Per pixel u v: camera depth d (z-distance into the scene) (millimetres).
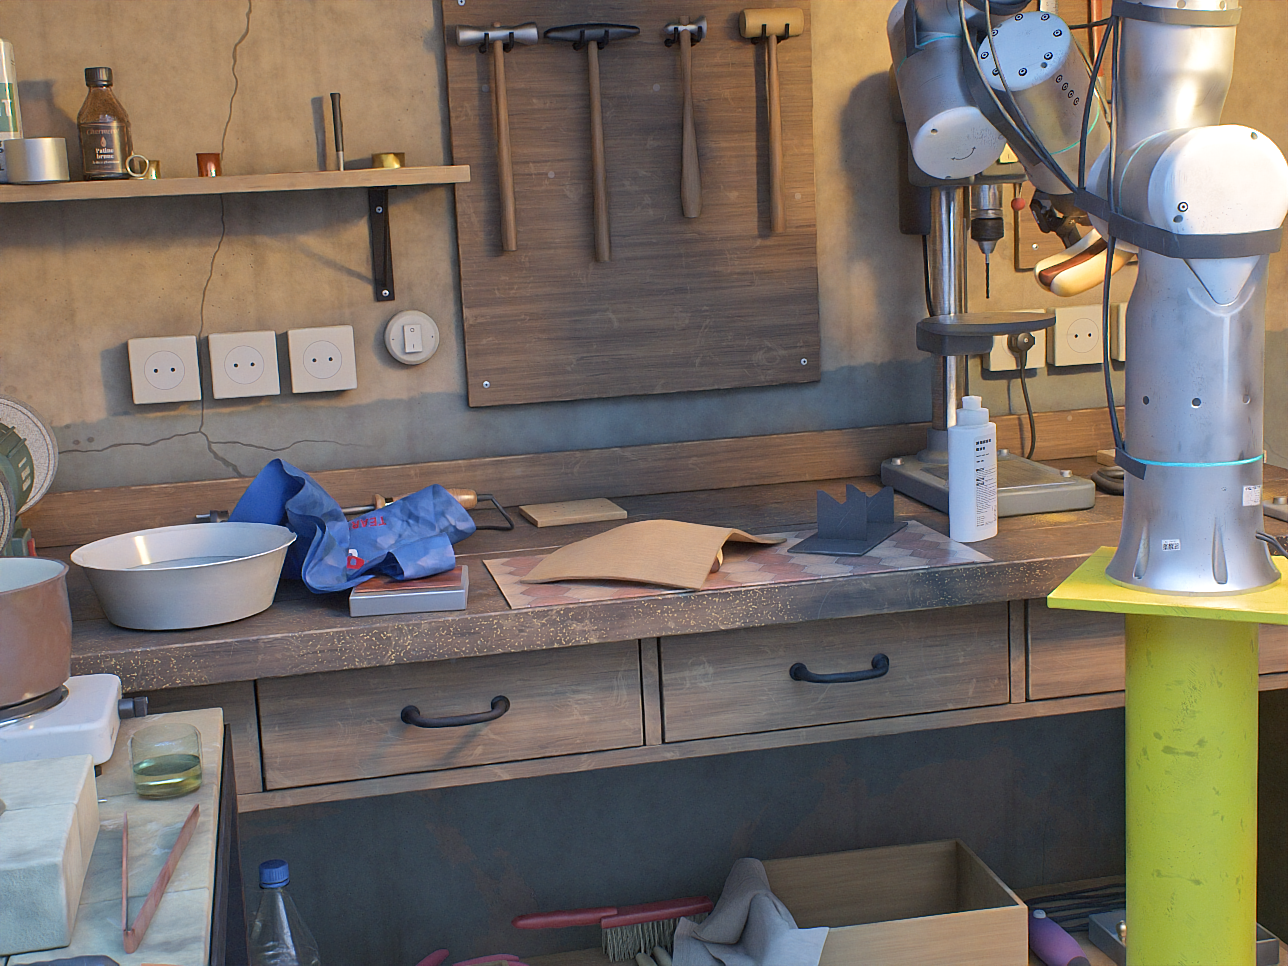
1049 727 2607
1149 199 1556
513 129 2273
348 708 1803
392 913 2431
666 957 2309
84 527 2231
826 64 2367
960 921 2172
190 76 2193
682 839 2508
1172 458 1588
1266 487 2234
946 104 1786
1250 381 1576
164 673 1711
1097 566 1718
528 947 2483
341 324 2283
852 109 2386
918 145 1808
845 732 1934
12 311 2193
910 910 2414
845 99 2381
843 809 2555
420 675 1814
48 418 2223
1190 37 1585
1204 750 1627
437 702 1823
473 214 2279
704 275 2360
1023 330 2137
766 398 2427
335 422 2302
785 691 1906
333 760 1809
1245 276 1547
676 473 2390
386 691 1809
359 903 2418
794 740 1923
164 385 2214
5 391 2207
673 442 2391
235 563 1744
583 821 2470
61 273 2198
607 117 2297
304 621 1776
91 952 1159
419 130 2264
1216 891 1652
